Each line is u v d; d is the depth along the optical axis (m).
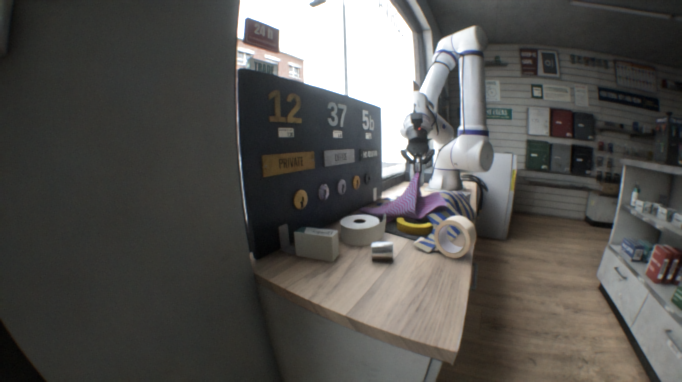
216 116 0.343
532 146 2.332
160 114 0.261
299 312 0.386
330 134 0.679
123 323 0.216
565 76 1.916
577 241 1.621
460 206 0.689
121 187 0.225
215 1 0.282
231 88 0.357
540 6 1.248
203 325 0.342
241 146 0.435
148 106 0.243
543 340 0.732
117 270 0.219
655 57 0.836
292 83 0.520
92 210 0.190
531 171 2.501
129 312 0.228
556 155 2.164
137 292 0.244
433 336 0.265
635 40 0.854
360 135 0.839
